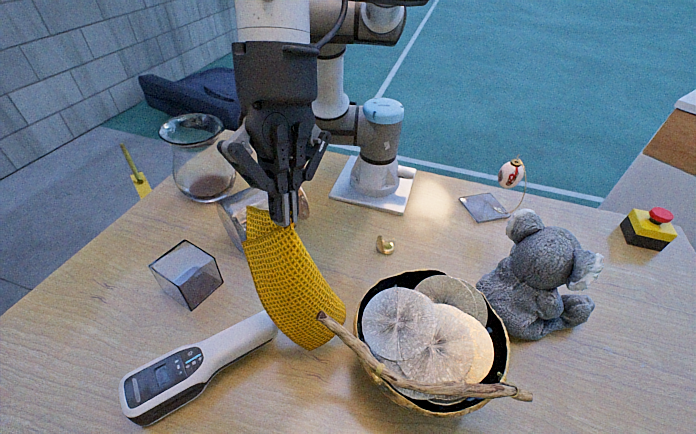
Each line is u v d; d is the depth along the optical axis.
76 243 1.632
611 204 1.211
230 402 0.486
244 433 0.459
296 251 0.373
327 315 0.417
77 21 2.139
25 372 0.505
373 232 0.745
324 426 0.468
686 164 1.002
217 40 3.414
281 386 0.504
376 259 0.689
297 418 0.474
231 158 0.291
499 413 0.489
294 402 0.489
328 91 0.640
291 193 0.344
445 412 0.400
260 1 0.259
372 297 0.527
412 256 0.699
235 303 0.603
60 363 0.516
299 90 0.286
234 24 3.606
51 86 2.088
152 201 0.791
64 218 1.751
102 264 0.654
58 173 2.021
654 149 1.051
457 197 0.845
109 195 1.894
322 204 0.806
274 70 0.272
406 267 0.677
